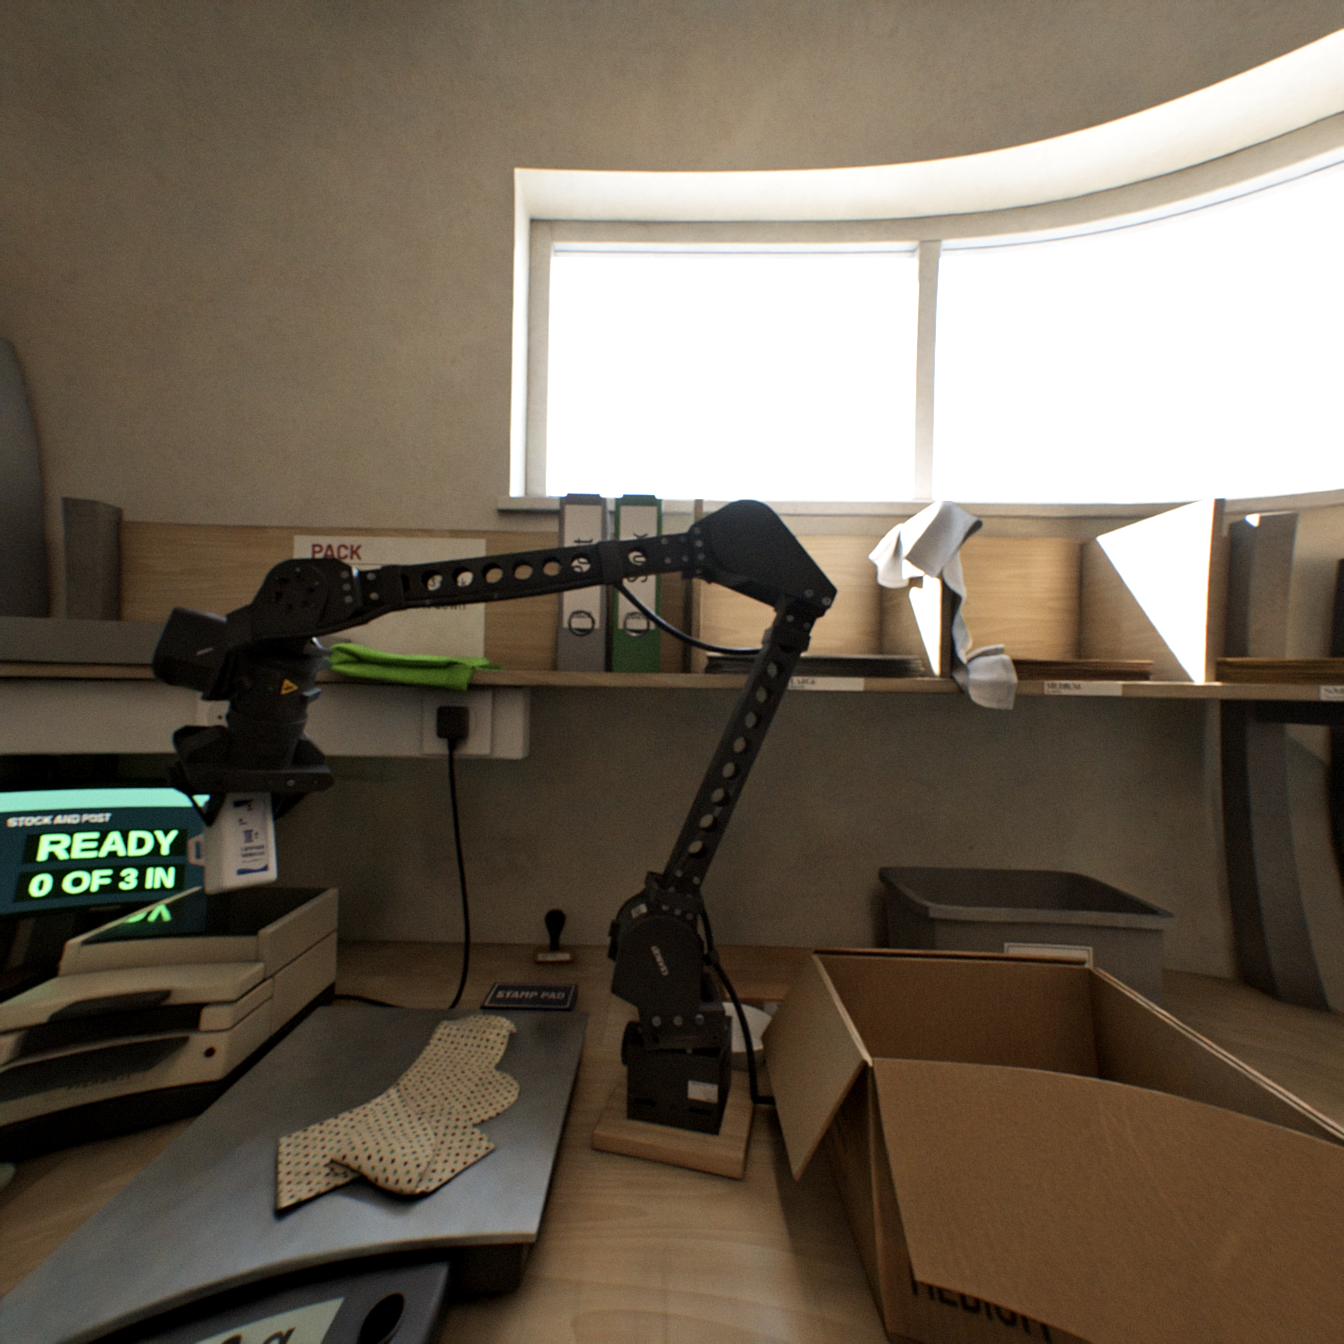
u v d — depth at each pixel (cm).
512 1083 62.3
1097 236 124.9
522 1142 54.9
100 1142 67.6
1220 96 112.8
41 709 86.7
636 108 112.3
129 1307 47.4
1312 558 110.0
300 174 112.9
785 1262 51.1
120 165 113.2
